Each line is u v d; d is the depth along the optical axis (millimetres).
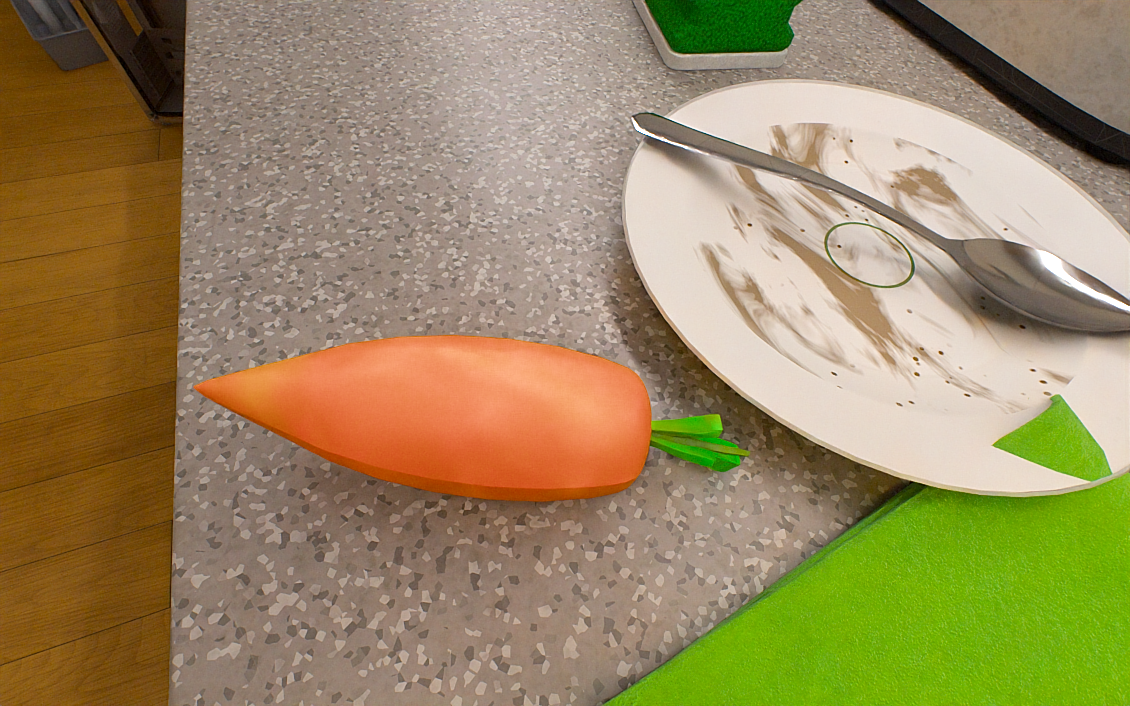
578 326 180
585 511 145
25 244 1304
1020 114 282
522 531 141
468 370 118
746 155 200
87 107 1613
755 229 205
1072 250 200
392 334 172
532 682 122
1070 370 169
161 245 1338
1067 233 205
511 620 129
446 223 202
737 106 233
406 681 120
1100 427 154
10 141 1502
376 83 249
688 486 151
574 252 199
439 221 202
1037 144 267
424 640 125
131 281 1269
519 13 299
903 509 140
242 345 165
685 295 169
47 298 1223
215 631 122
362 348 123
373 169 215
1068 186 217
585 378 124
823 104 241
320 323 172
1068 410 151
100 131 1557
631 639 128
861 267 198
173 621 123
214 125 223
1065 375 168
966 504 144
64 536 949
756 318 175
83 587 907
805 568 132
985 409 159
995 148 230
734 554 142
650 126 207
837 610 126
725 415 165
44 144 1507
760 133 229
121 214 1384
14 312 1195
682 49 269
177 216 1397
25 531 948
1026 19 266
